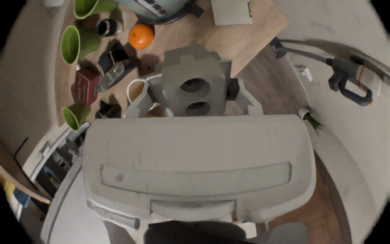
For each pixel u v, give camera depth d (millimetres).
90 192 60
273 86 1189
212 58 93
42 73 172
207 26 262
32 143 191
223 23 248
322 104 860
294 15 406
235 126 83
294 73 1062
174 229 72
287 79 1123
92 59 305
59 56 216
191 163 73
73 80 346
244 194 63
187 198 64
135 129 83
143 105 111
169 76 87
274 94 1239
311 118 1108
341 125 627
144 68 330
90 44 229
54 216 374
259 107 98
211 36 276
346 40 186
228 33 268
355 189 342
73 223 517
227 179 71
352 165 504
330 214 455
